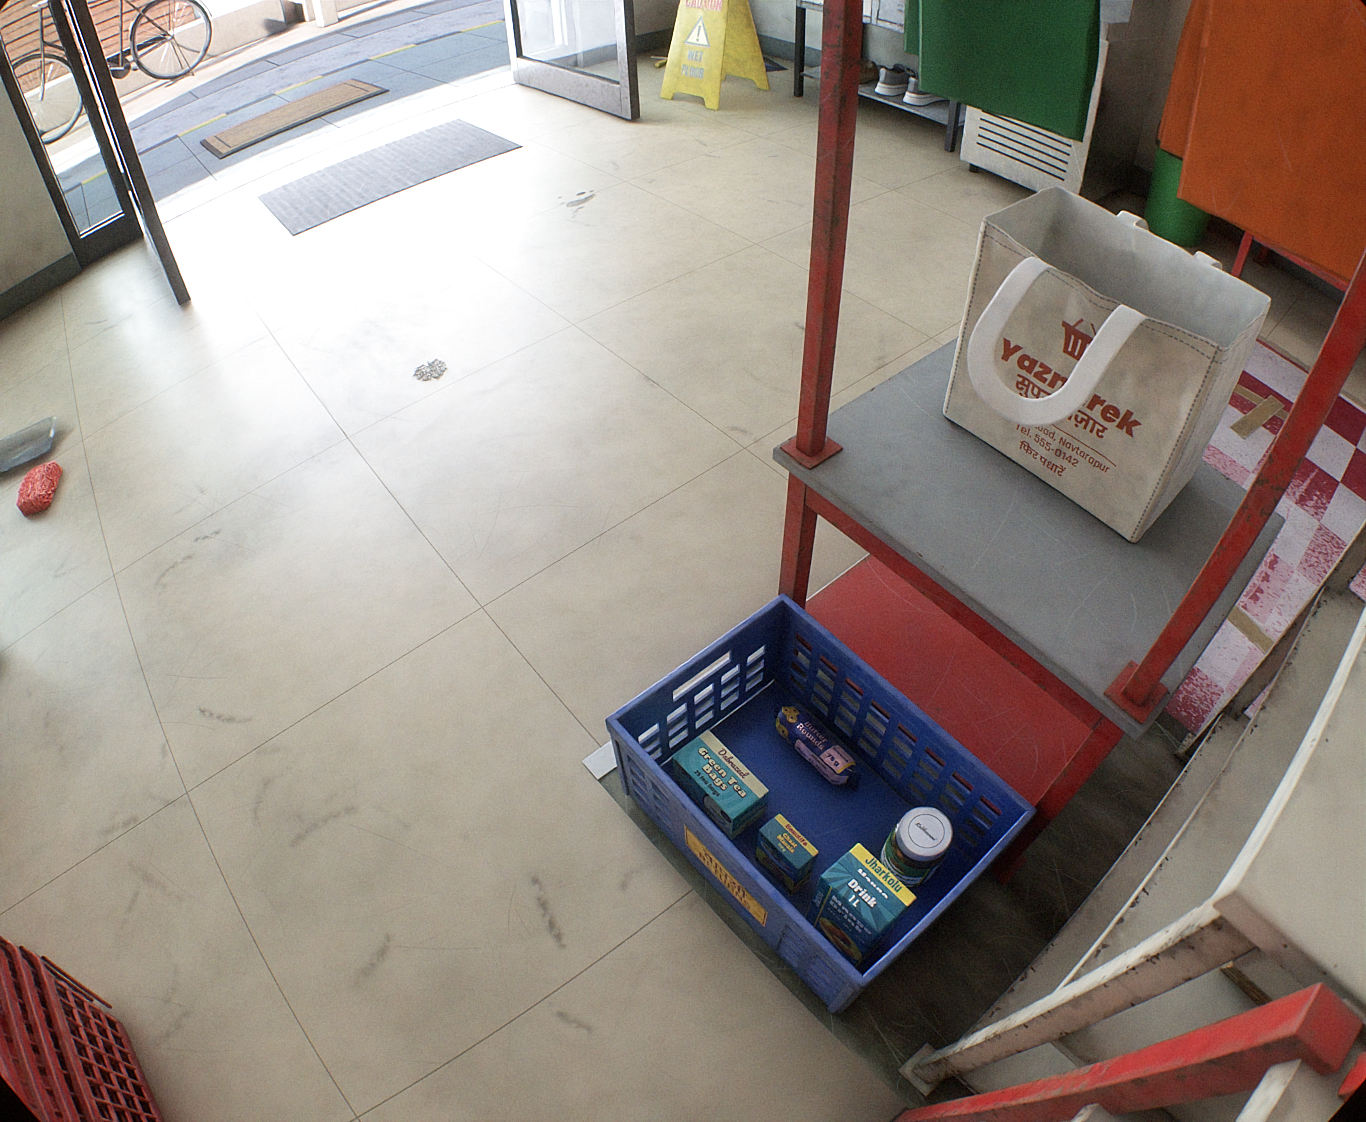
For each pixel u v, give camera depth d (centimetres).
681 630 133.9
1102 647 74.3
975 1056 66.8
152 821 110.7
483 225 233.1
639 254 215.6
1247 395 172.1
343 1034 90.9
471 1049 90.6
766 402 171.5
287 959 97.6
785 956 95.0
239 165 299.7
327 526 152.5
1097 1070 38.1
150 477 165.5
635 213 232.8
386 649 133.0
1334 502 147.6
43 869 102.9
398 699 126.5
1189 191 49.0
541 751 120.1
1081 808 109.2
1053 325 78.3
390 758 119.5
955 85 59.9
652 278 206.7
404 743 121.2
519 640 133.6
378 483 159.8
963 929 99.1
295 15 573.7
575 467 160.3
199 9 462.1
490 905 104.2
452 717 124.2
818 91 309.8
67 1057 66.0
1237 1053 24.4
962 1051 68.8
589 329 192.0
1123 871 88.9
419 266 218.6
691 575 141.5
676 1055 90.2
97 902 100.3
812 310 78.9
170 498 160.4
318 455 166.6
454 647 133.0
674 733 113.4
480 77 346.3
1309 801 30.4
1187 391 68.1
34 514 160.0
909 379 102.2
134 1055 84.0
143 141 377.5
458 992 95.8
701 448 162.6
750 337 187.4
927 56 60.3
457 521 151.9
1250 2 36.8
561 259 215.8
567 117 295.3
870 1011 92.7
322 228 242.8
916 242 217.7
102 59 155.0
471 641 133.7
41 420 185.8
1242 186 45.0
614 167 257.4
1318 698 69.9
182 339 204.5
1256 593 132.8
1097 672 72.5
